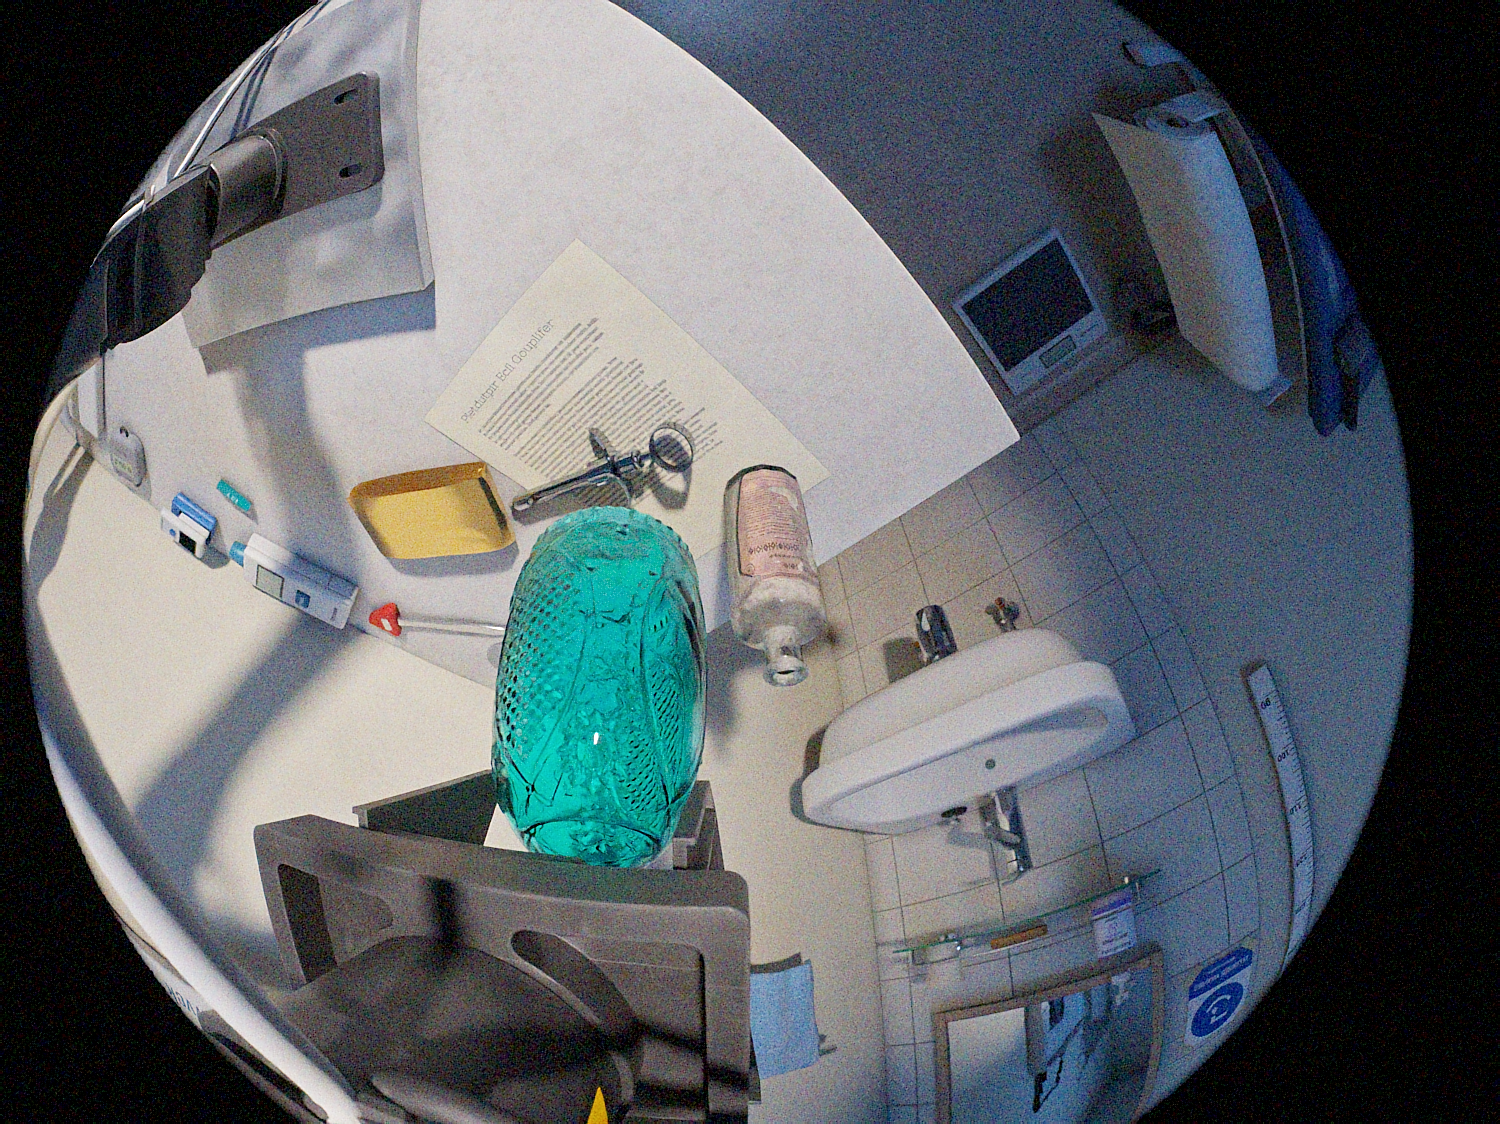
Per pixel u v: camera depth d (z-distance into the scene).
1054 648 0.614
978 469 1.233
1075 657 0.608
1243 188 0.547
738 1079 0.064
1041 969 0.627
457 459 0.369
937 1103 0.570
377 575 0.460
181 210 0.090
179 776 0.291
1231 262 0.417
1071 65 0.528
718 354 0.322
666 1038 0.078
